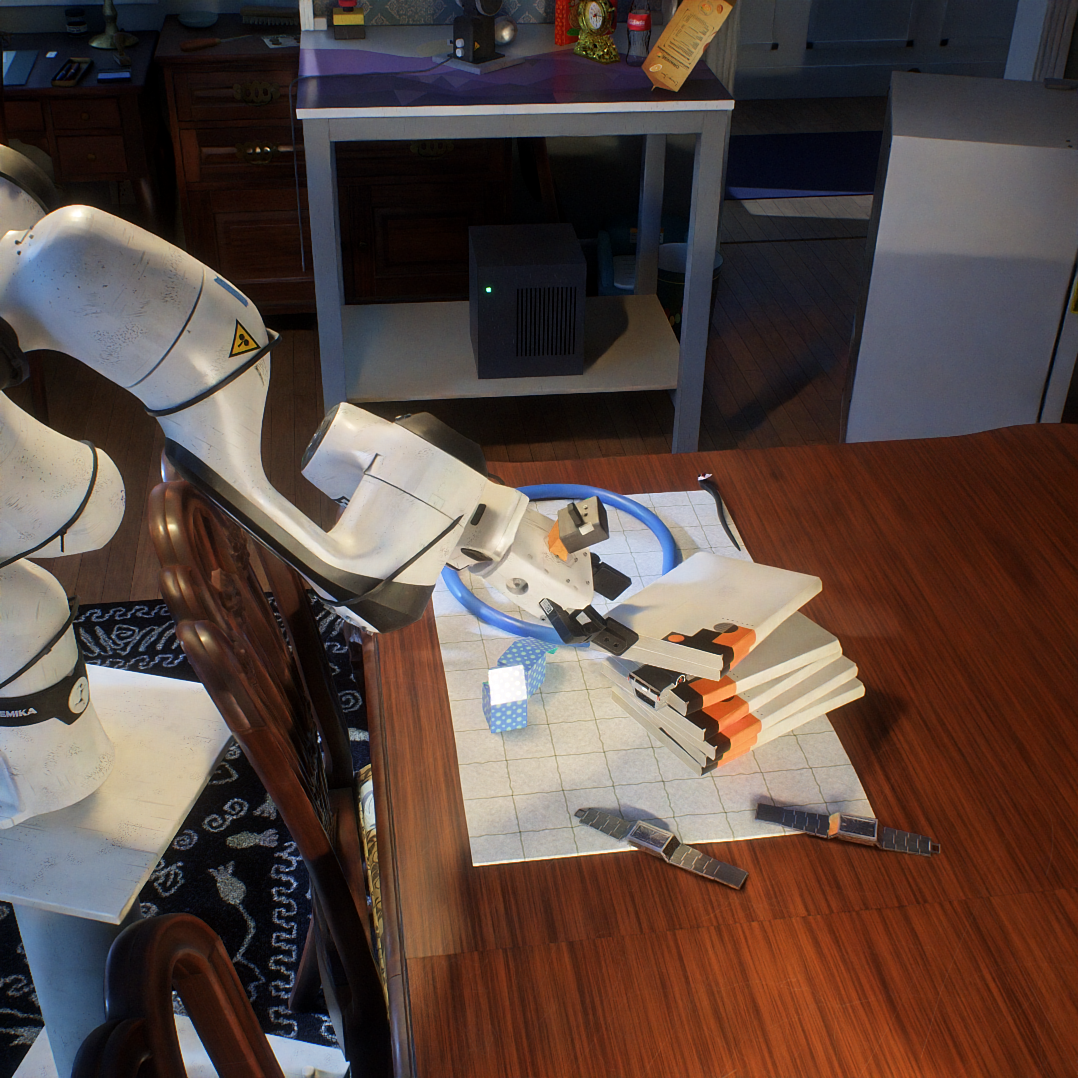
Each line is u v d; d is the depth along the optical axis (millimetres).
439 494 1166
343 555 1148
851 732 1477
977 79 3217
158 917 982
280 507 1113
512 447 3514
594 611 1348
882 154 3218
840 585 1696
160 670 2762
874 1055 1150
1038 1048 1158
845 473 1913
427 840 1339
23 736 1411
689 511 1821
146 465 3413
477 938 1243
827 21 5855
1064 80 3187
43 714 1405
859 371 3161
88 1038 893
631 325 3555
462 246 3876
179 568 1321
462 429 3585
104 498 1297
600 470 1909
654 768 1421
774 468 1921
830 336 4071
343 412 1234
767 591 1462
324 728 1830
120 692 1613
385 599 1155
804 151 5408
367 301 3914
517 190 4247
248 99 3576
